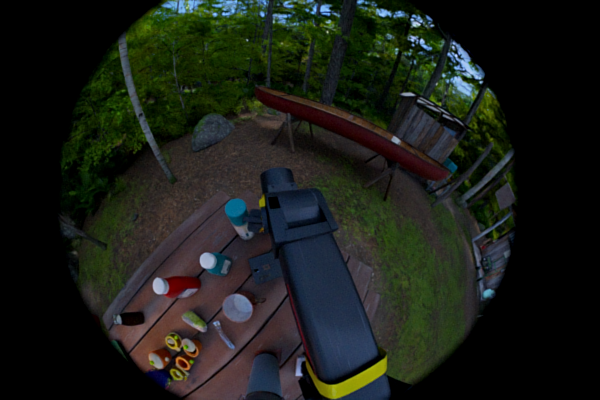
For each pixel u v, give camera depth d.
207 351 0.157
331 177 1.912
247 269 0.385
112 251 0.557
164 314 0.199
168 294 0.173
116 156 1.039
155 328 0.134
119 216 0.867
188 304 0.253
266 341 0.229
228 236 0.450
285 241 0.091
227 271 0.351
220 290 0.318
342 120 1.447
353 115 1.876
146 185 1.320
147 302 0.187
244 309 0.292
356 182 1.931
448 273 0.854
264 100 1.990
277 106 1.901
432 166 1.095
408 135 2.111
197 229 0.731
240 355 0.177
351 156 2.489
